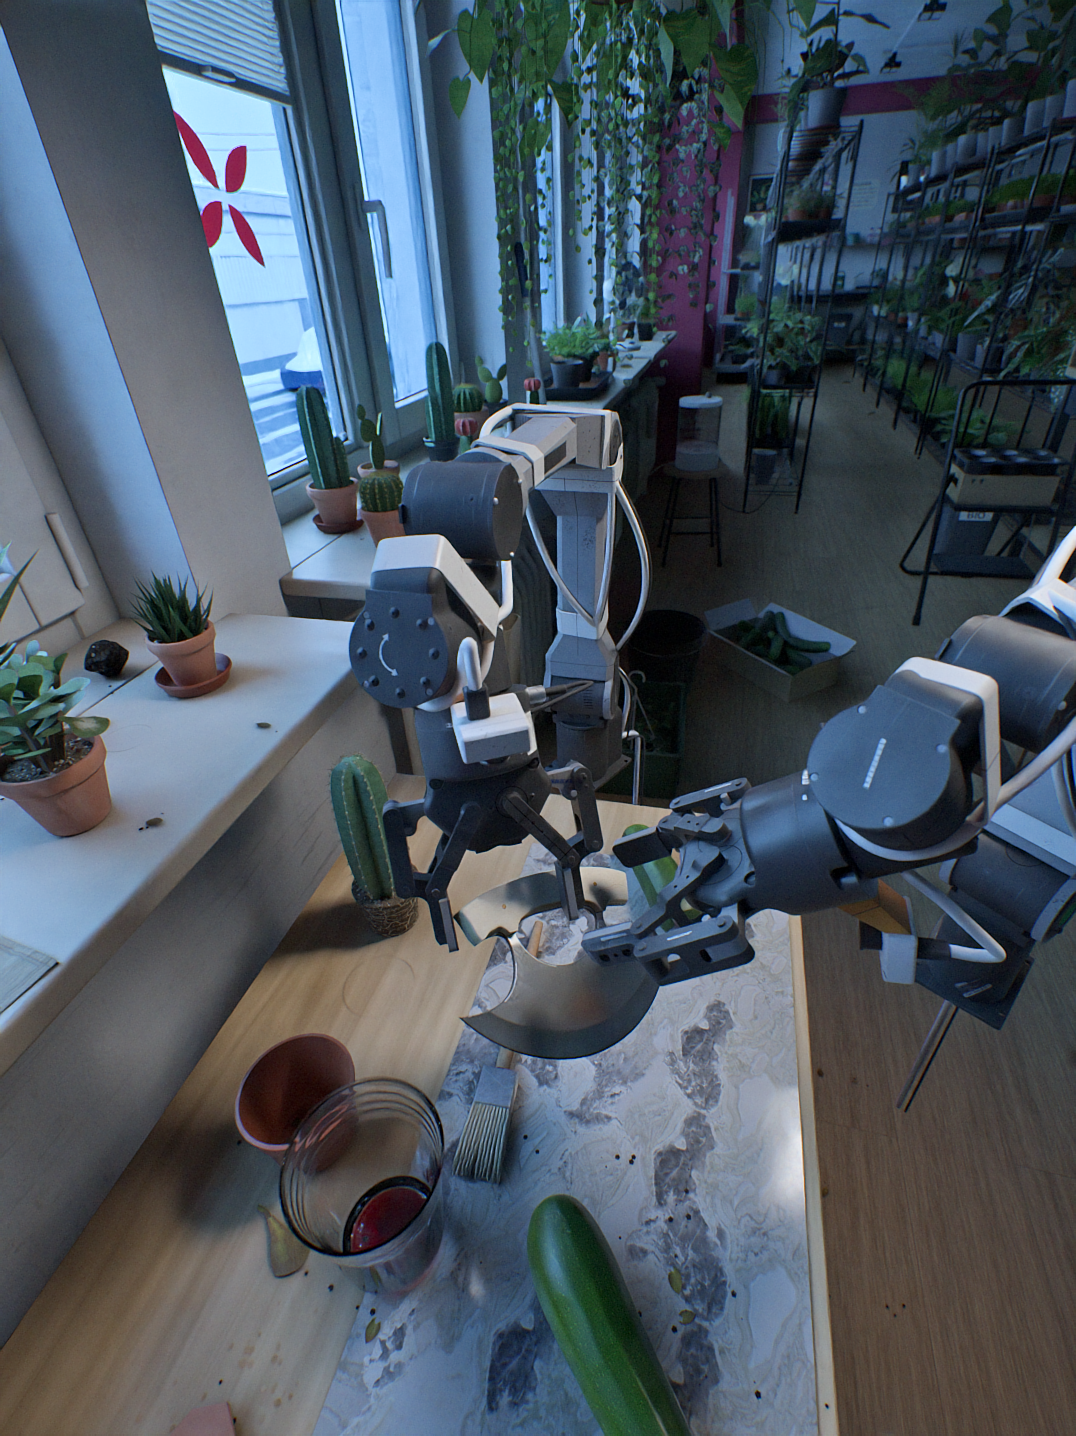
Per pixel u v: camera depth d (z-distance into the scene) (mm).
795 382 3891
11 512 753
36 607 792
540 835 439
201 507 865
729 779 2039
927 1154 1175
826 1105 1250
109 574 895
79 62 653
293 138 1201
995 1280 1029
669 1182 483
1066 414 2784
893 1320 995
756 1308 424
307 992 626
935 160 5787
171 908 887
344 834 608
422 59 1534
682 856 422
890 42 6219
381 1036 587
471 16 970
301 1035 518
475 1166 497
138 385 755
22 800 520
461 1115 528
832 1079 1288
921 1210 1107
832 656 2438
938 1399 925
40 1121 732
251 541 964
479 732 338
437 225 1693
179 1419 394
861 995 1431
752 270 7581
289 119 1187
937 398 5097
